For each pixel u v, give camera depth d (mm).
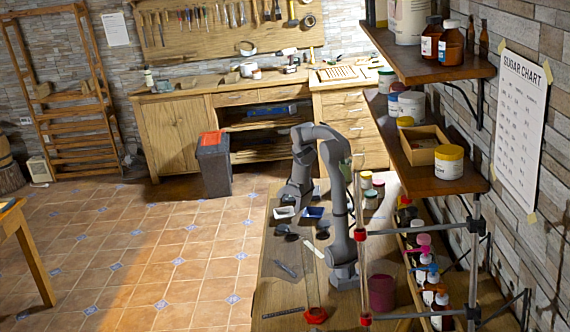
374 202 1920
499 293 1171
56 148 4829
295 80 4137
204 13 4411
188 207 4100
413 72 1102
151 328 2782
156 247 3578
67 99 4616
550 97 844
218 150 3991
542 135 881
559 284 878
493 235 1209
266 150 4613
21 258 3671
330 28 4519
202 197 4243
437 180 1226
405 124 1487
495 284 1203
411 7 1335
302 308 1454
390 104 1678
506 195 1091
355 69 4155
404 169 1307
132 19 4544
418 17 1343
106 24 4560
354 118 3957
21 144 5100
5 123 5011
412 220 1569
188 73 4737
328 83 3846
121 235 3804
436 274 1126
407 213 1627
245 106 4857
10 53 4435
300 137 1542
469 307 847
